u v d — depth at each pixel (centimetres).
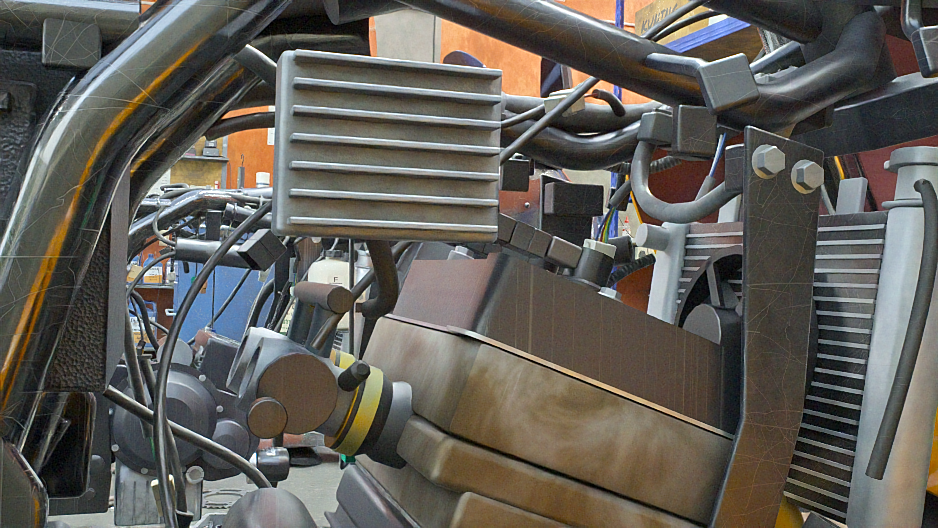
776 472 46.4
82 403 60.8
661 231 73.0
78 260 37.2
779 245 46.5
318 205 38.1
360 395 47.6
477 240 40.3
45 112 37.0
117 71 37.1
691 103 47.3
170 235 604.4
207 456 164.0
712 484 46.4
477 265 49.6
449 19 43.9
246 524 53.6
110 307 42.6
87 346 40.7
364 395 47.6
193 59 38.3
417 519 46.7
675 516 46.3
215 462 164.5
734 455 45.7
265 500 56.7
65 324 37.8
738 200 68.5
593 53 45.1
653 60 44.4
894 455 48.8
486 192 40.3
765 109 48.1
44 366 36.9
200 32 38.2
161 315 602.4
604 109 69.1
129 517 164.3
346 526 58.2
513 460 43.5
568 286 44.7
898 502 48.6
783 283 46.6
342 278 166.6
